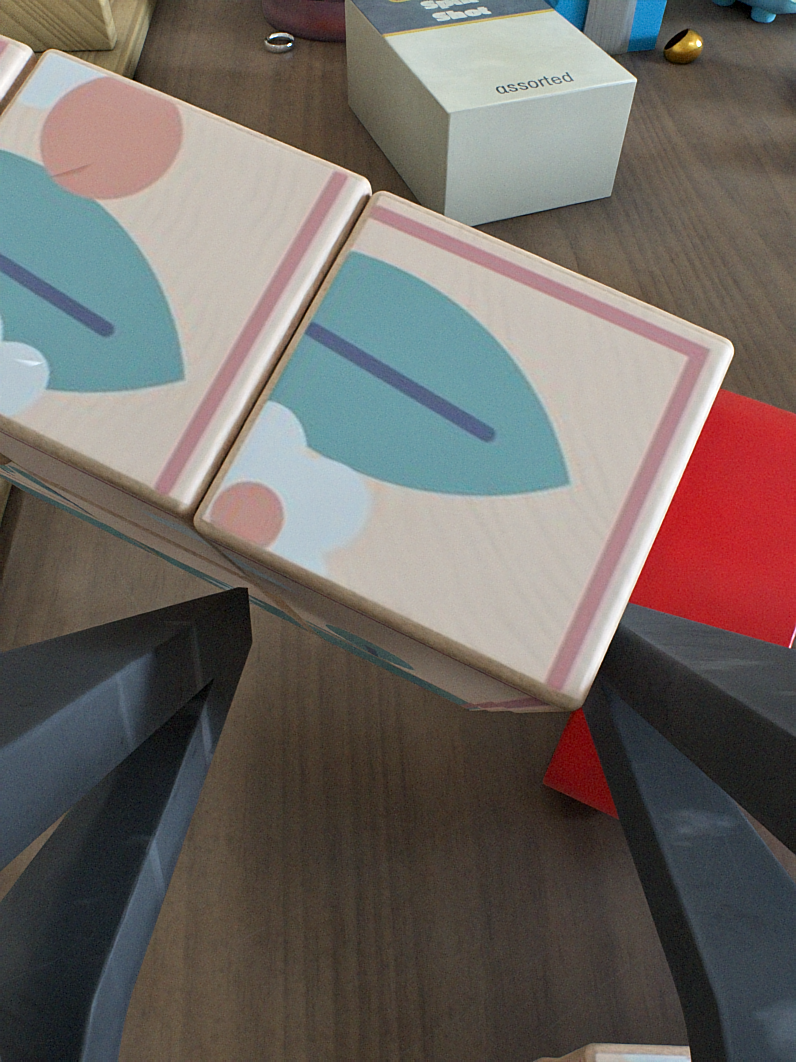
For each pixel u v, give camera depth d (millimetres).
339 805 264
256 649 297
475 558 86
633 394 90
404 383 90
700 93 546
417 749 276
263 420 89
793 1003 80
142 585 312
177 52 569
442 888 250
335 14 565
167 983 233
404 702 286
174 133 97
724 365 91
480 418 89
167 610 109
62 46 530
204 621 107
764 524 194
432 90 405
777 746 67
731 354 91
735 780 75
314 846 257
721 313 411
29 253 94
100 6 513
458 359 91
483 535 87
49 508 332
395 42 436
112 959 84
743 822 96
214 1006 230
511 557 86
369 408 90
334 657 295
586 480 88
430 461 88
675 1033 228
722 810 97
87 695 76
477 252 93
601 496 88
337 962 237
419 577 86
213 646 112
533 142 423
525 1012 230
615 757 107
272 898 247
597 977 236
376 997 232
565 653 84
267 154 96
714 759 79
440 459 88
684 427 89
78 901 88
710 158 498
